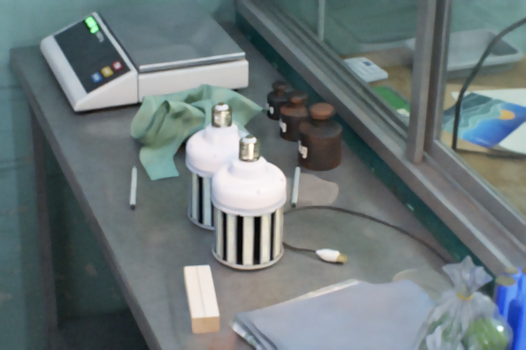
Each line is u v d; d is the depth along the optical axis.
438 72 1.821
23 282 2.696
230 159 1.758
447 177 1.834
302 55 2.250
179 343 1.579
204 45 2.235
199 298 1.623
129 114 2.162
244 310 1.645
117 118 2.147
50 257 2.611
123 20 2.336
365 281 1.710
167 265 1.738
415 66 1.830
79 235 2.691
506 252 1.668
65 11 2.443
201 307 1.605
